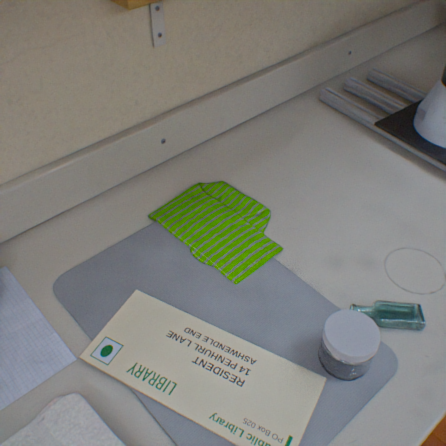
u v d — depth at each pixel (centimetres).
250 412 48.1
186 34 70.1
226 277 60.7
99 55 62.5
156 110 73.9
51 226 67.7
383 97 88.8
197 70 75.2
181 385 50.1
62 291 59.2
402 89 92.0
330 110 89.5
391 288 60.1
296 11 83.3
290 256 63.8
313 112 89.0
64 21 57.1
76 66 61.2
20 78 57.2
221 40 75.3
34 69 57.7
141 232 66.4
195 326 55.2
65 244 65.3
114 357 52.4
